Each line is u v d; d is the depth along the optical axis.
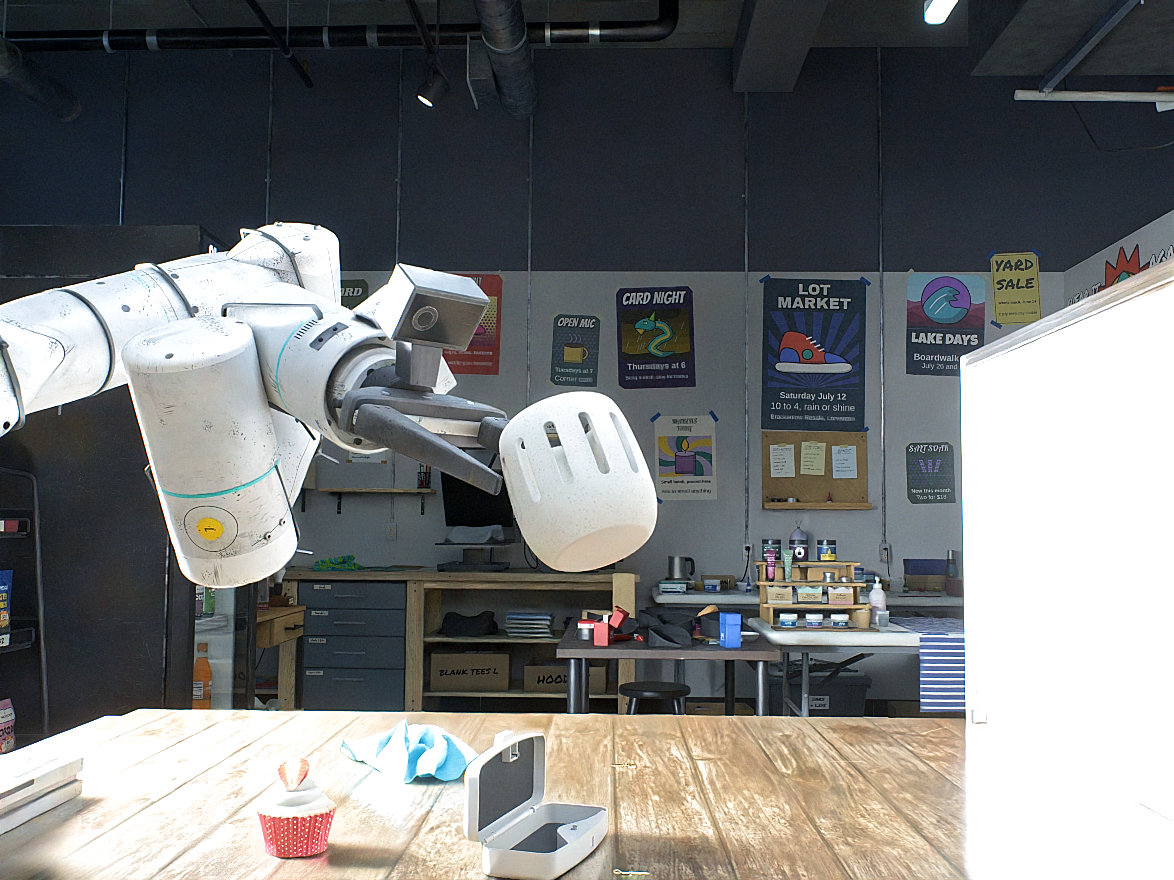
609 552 0.677
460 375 6.790
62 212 6.934
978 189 6.776
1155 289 1.170
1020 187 6.769
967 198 6.774
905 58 6.845
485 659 6.093
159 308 1.101
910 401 6.700
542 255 6.827
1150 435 1.193
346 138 6.913
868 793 1.248
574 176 6.855
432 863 0.978
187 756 1.413
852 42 6.793
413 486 6.752
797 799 1.218
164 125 6.953
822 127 6.830
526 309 6.807
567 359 6.777
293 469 0.993
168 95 6.966
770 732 1.610
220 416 0.872
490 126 6.892
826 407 6.711
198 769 1.340
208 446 0.876
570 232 6.831
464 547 6.718
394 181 6.886
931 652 3.862
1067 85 6.804
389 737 1.333
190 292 1.131
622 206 6.833
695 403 6.737
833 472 6.671
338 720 1.678
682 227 6.813
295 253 1.188
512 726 1.640
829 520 6.665
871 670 6.597
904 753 1.469
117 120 6.964
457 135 6.894
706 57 6.882
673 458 6.716
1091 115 6.787
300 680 4.886
